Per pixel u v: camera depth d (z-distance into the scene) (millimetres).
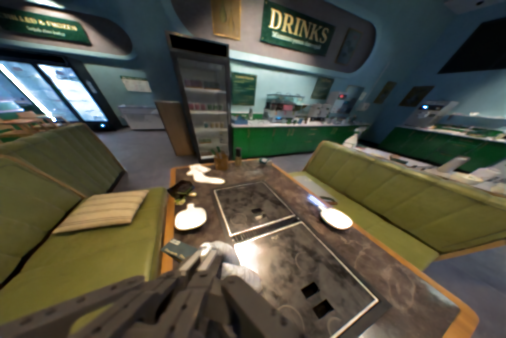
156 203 1008
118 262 641
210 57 1392
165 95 1923
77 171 1213
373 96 3458
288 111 2535
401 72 3225
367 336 312
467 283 971
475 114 2693
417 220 849
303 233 549
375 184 1021
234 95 2232
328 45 2205
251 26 1739
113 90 3740
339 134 3113
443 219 761
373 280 414
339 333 315
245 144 2333
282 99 2222
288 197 747
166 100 1968
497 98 2528
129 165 2195
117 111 4085
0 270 554
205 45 1319
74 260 637
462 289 936
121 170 1904
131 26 1416
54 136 1094
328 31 2066
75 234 753
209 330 306
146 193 1024
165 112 2054
